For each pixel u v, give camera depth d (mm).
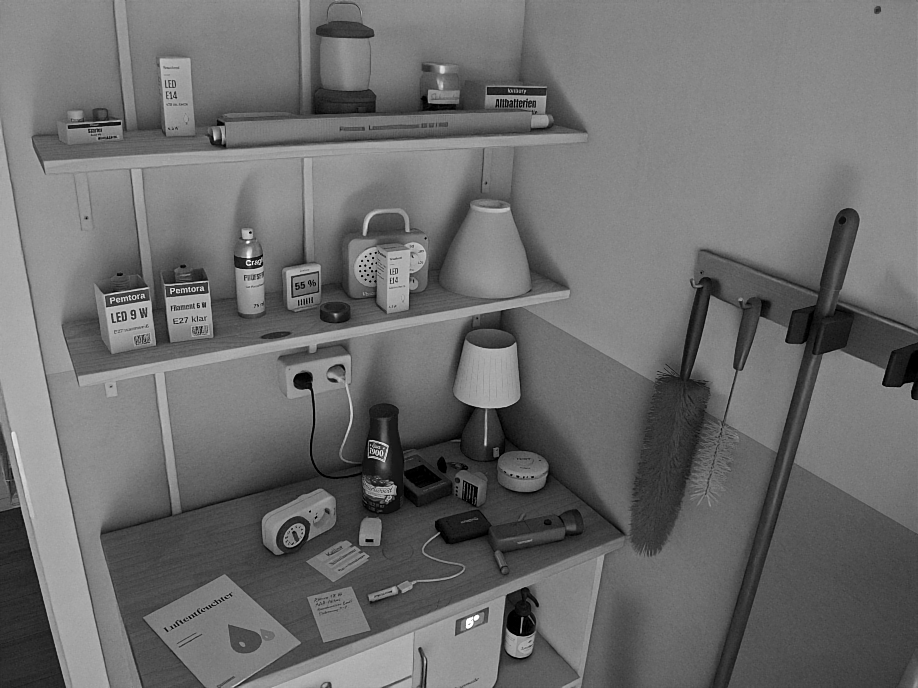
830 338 927
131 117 1113
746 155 1051
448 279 1391
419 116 1153
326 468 1567
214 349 1109
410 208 1440
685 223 1168
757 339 1090
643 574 1397
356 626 1170
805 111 961
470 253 1360
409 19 1297
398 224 1439
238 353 1123
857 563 1008
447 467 1596
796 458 1066
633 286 1291
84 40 1054
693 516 1262
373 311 1277
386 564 1308
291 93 1239
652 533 1271
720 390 1166
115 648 1460
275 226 1312
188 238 1241
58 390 1220
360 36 1132
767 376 1086
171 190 1197
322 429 1525
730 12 1029
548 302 1504
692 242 1163
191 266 1261
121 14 1054
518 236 1392
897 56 848
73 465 1280
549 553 1357
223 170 1229
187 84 1061
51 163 897
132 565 1267
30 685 2025
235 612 1179
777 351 1064
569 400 1501
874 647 1004
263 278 1217
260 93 1213
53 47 1037
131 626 1142
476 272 1358
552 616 1639
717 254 1126
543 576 1327
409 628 1194
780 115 993
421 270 1354
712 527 1229
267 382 1419
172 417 1344
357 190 1368
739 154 1061
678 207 1175
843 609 1038
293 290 1239
